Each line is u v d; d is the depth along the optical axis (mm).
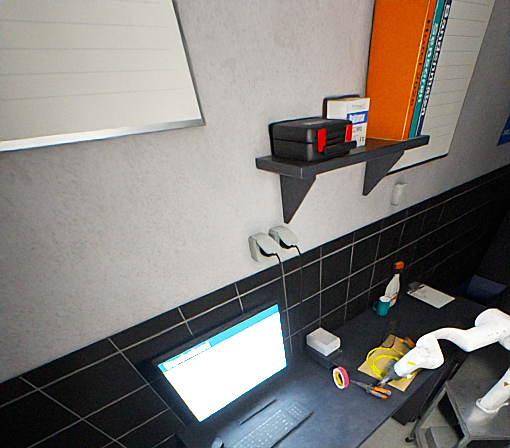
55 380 694
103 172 535
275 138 677
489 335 856
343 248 1165
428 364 911
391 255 1478
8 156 448
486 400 1296
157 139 560
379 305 1566
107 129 498
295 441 1079
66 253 568
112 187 557
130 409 905
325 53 678
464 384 1439
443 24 674
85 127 478
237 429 1123
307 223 959
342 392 1236
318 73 695
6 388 632
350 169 947
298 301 1169
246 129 659
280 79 646
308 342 1299
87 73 446
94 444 890
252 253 865
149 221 635
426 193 1364
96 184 538
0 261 511
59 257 565
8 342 590
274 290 1033
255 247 835
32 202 495
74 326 657
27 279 551
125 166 551
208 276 820
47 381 682
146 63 483
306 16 608
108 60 453
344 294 1387
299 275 1078
